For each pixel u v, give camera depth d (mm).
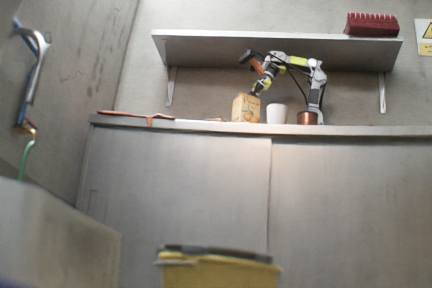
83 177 1622
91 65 2005
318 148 1740
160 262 846
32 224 651
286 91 2358
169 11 2624
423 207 1608
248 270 868
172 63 2398
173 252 887
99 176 1633
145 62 2440
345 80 2394
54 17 1627
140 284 1414
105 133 1731
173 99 2325
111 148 1698
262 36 2174
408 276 1464
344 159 1716
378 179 1672
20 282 583
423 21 2594
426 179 1668
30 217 654
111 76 2259
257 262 886
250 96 2020
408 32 2557
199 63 2397
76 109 1838
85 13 1921
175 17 2601
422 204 1614
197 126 1735
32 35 1131
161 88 2357
